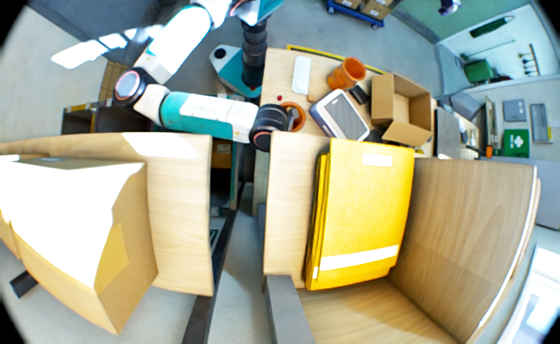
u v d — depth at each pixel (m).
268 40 1.435
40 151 0.124
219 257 0.318
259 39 0.718
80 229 0.072
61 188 0.060
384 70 1.666
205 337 0.141
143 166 0.169
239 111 0.294
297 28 1.463
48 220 0.057
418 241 0.220
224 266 0.349
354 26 1.554
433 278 0.173
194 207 0.194
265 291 0.247
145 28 1.074
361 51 1.598
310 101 0.662
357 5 1.289
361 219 0.224
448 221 0.172
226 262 0.366
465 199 0.150
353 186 0.216
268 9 0.488
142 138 0.174
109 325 0.073
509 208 0.085
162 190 0.185
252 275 0.332
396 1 1.567
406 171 0.231
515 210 0.076
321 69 0.656
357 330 0.163
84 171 0.080
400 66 1.700
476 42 1.273
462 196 0.155
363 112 0.705
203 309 0.180
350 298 0.229
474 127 0.901
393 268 0.261
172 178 0.186
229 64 1.207
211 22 0.320
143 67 0.260
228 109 0.292
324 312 0.202
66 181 0.062
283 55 0.626
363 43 1.592
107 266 0.095
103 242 0.096
